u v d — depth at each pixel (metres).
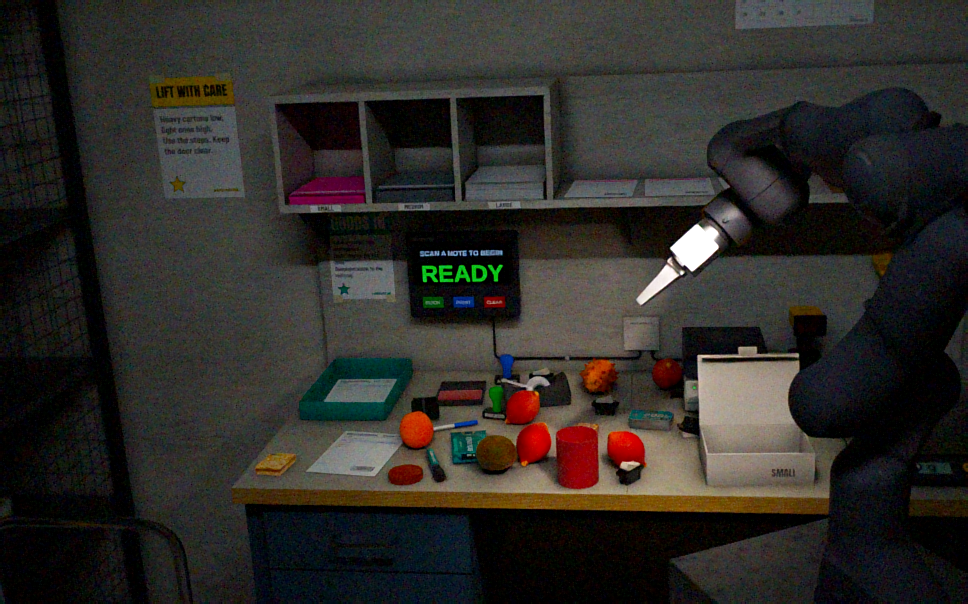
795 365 2.148
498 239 2.547
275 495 2.112
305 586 2.184
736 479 2.030
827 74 2.414
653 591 2.859
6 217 2.627
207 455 2.913
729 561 1.731
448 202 2.358
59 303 2.839
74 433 2.945
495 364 2.710
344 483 2.119
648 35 2.460
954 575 1.661
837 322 2.570
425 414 2.264
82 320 2.845
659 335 2.635
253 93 2.614
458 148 2.321
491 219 2.605
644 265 2.590
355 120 2.579
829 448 2.176
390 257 2.664
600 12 2.459
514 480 2.098
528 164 2.556
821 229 2.513
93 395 2.905
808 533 1.807
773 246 2.538
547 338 2.673
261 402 2.847
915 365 1.394
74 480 2.988
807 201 1.718
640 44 2.468
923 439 1.492
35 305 2.850
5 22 2.642
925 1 2.366
